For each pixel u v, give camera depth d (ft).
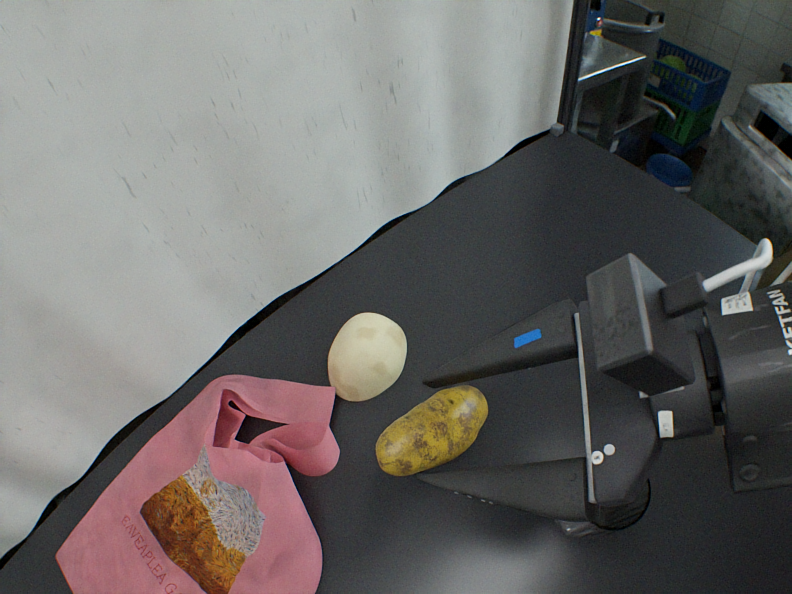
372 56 1.229
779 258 1.295
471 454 1.406
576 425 1.435
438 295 1.710
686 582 1.168
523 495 0.759
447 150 1.855
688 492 1.303
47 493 1.315
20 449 1.084
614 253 1.790
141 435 1.477
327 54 1.121
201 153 1.073
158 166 0.994
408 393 1.517
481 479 0.825
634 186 2.014
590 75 2.630
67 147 0.741
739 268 0.405
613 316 0.474
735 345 0.534
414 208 1.947
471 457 1.402
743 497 1.276
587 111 4.507
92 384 1.253
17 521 1.200
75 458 1.336
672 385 0.508
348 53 1.171
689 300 0.453
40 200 0.761
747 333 0.527
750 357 0.517
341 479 1.383
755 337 0.518
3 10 0.405
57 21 0.514
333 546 1.282
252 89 1.027
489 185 2.024
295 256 1.639
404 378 1.545
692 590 1.154
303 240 1.604
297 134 1.255
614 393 0.702
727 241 1.829
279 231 1.497
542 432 1.430
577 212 1.917
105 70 0.689
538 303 1.674
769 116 1.996
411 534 1.294
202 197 1.180
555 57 1.837
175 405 1.533
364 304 1.706
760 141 2.145
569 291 1.697
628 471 0.647
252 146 1.169
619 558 1.224
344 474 1.390
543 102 2.062
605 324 0.481
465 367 0.944
